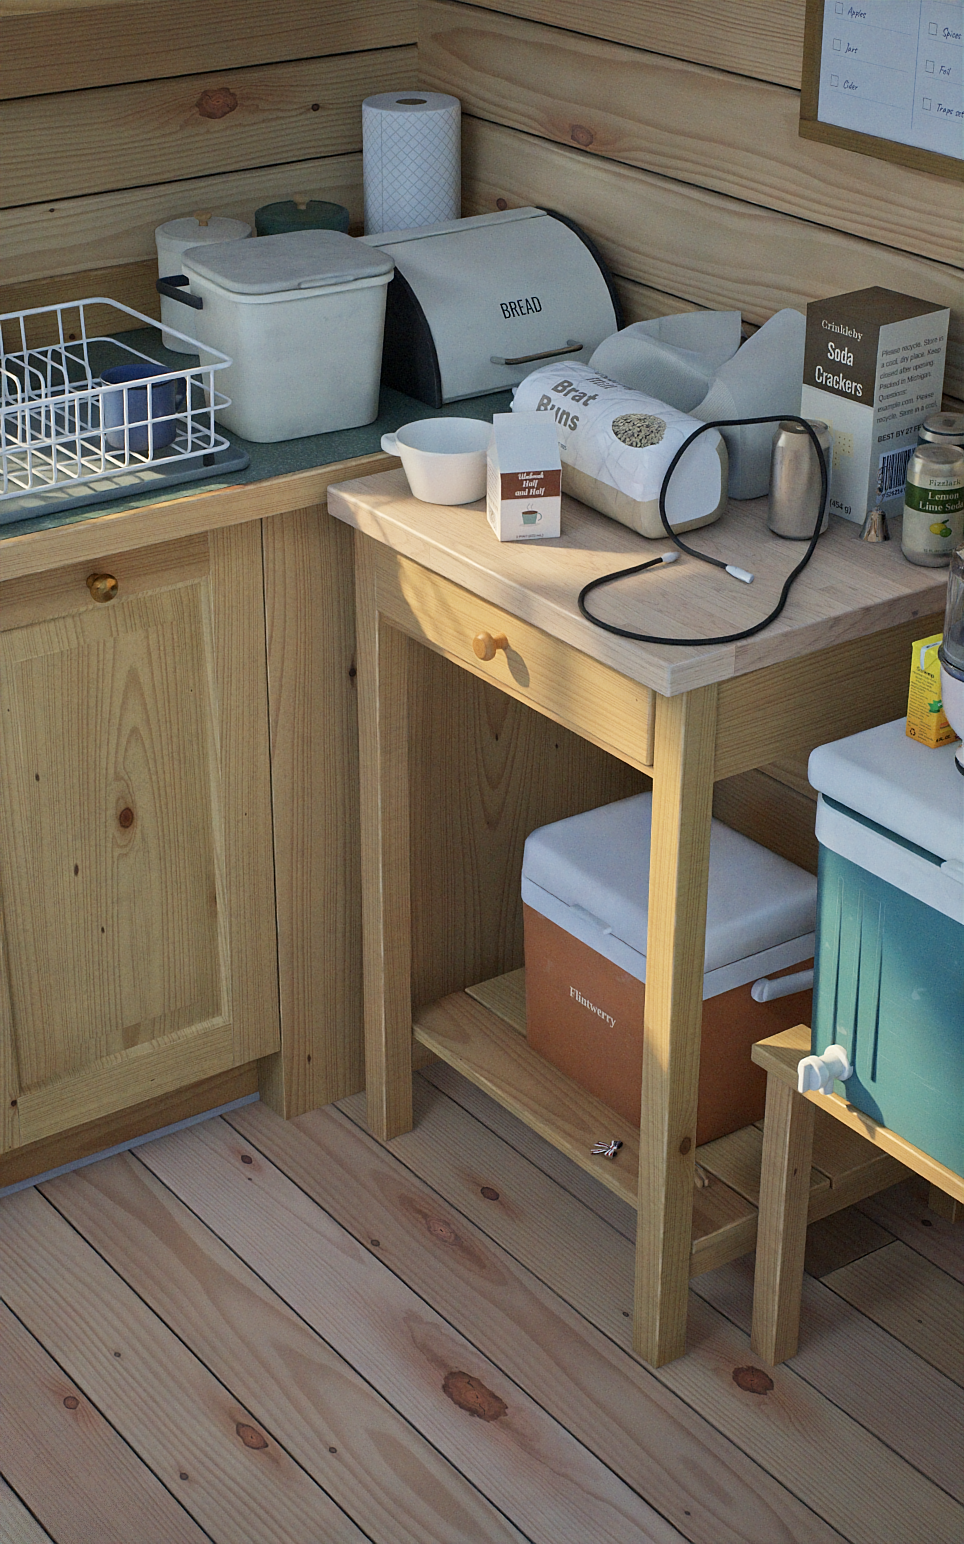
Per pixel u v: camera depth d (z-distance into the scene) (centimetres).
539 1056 324.1
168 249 331.2
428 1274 310.0
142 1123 333.0
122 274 341.8
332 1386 291.8
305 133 352.5
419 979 343.5
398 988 325.6
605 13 323.0
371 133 343.0
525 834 345.0
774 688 264.5
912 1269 311.1
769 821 339.1
